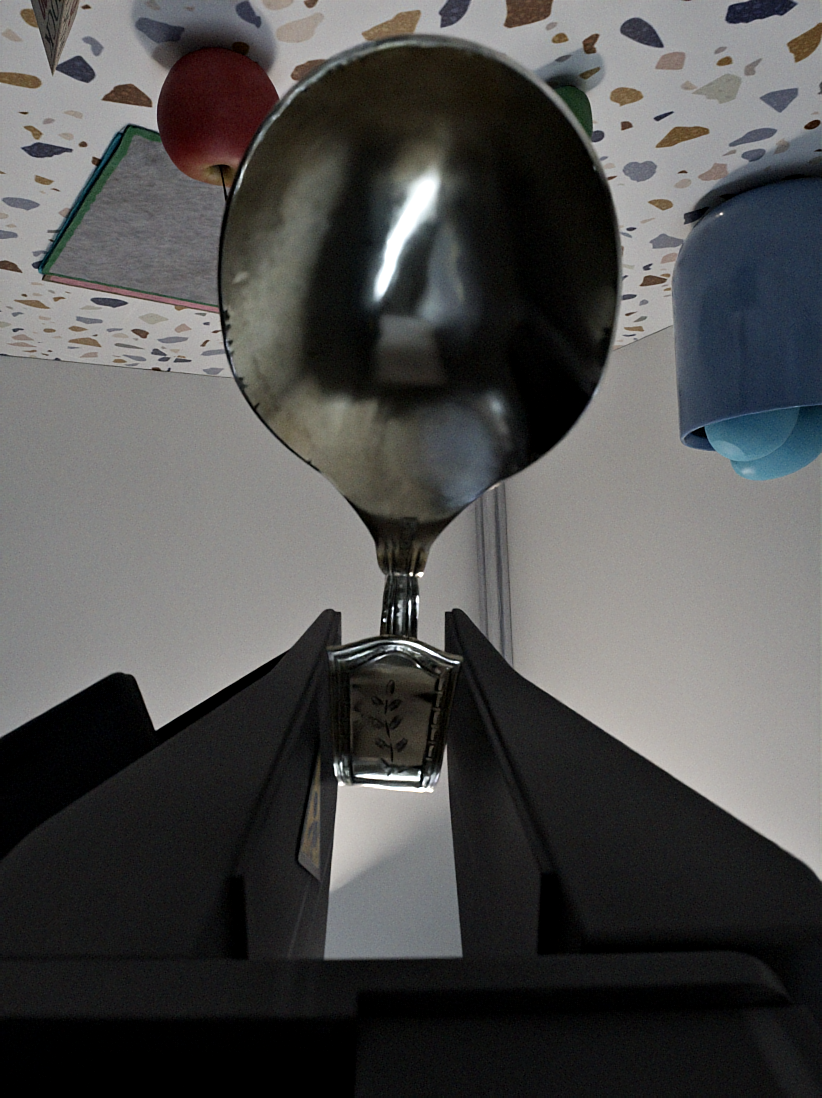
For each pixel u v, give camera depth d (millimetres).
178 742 84
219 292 76
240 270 75
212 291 681
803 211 509
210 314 750
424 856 1014
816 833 679
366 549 1013
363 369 92
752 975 53
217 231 575
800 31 398
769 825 720
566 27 392
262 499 954
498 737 87
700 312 550
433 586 1054
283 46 398
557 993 52
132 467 887
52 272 629
